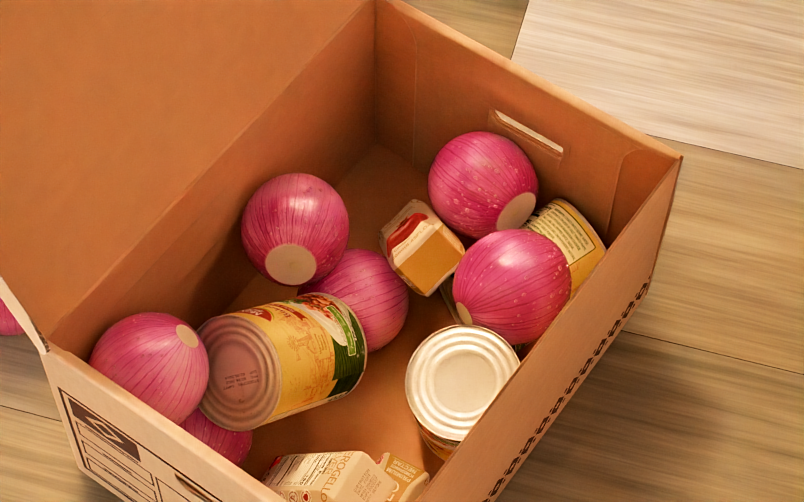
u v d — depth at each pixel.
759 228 1.271
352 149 1.276
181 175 1.064
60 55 0.974
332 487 1.043
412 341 1.212
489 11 1.386
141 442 1.020
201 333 1.089
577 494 1.151
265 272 1.138
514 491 1.151
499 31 1.375
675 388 1.196
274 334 1.066
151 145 1.040
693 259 1.256
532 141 1.183
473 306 1.084
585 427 1.178
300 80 1.132
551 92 1.118
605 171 1.143
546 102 1.128
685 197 1.286
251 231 1.131
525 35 1.373
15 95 0.957
